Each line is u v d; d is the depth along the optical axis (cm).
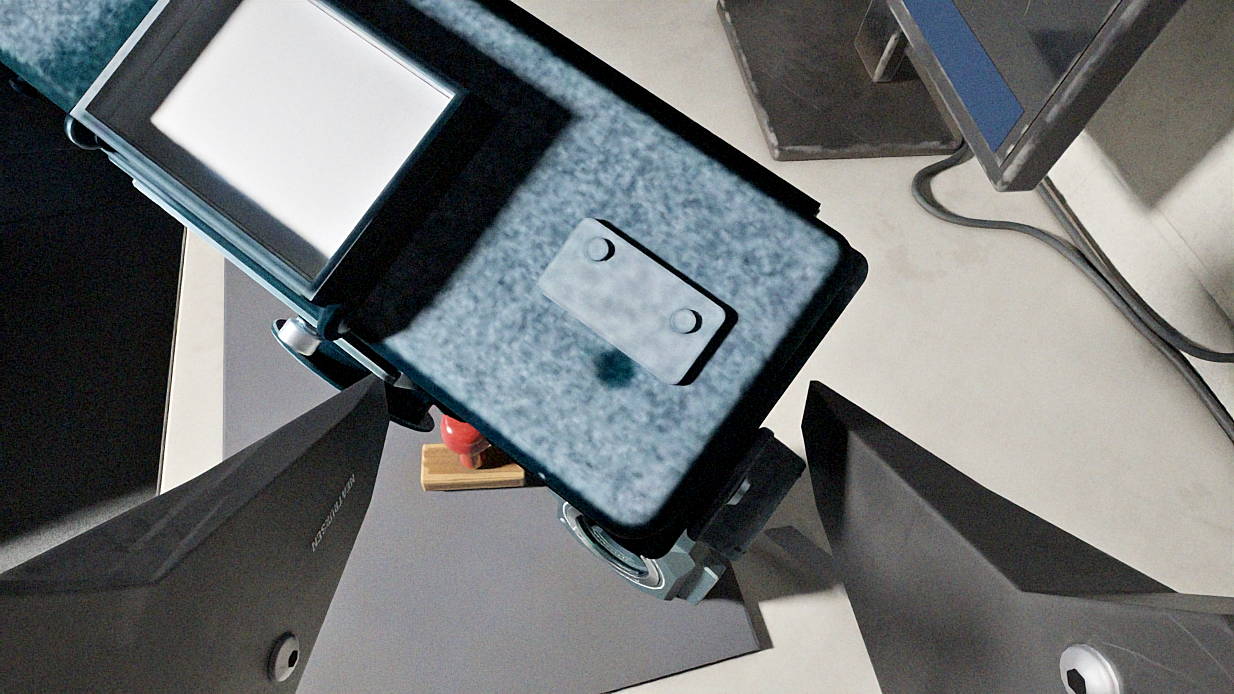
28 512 68.4
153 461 72.1
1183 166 51.9
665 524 10.1
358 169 10.5
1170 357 53.5
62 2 11.7
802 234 10.1
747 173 10.5
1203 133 50.3
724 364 10.0
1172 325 54.4
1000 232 59.4
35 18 11.7
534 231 10.5
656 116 10.6
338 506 10.7
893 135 62.5
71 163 151.1
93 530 7.9
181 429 44.0
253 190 10.6
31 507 68.6
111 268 82.7
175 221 87.3
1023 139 44.0
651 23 70.2
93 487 70.1
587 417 10.1
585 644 39.2
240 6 11.0
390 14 11.1
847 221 58.5
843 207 59.3
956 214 60.1
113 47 11.5
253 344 47.0
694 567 35.5
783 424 48.0
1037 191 62.4
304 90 10.7
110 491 70.2
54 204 145.1
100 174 150.3
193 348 47.0
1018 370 52.1
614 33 68.8
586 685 38.1
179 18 10.9
